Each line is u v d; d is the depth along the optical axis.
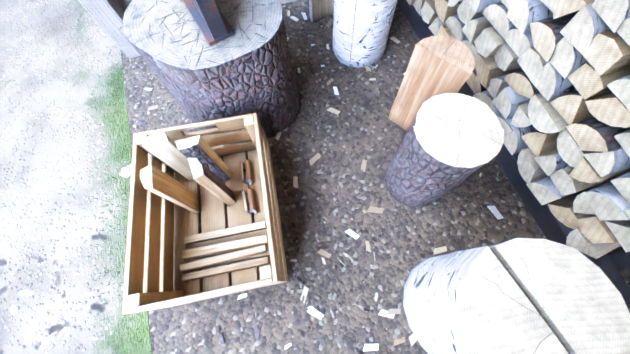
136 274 0.604
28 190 0.867
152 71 1.026
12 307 0.745
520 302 0.427
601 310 0.420
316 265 0.766
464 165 0.531
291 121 0.920
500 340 0.410
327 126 0.926
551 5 0.578
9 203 0.853
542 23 0.594
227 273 0.752
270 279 0.570
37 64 1.051
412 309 0.642
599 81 0.535
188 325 0.723
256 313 0.728
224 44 0.617
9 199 0.858
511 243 0.459
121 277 0.768
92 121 0.953
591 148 0.576
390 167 0.768
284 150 0.897
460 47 0.635
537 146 0.713
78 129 0.943
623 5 0.456
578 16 0.520
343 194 0.838
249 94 0.713
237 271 0.754
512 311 0.423
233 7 0.658
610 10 0.477
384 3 0.797
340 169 0.867
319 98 0.967
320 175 0.862
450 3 0.827
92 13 0.878
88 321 0.730
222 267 0.743
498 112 0.812
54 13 1.148
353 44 0.924
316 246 0.784
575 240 0.673
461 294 0.434
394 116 0.897
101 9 0.876
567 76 0.591
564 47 0.571
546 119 0.652
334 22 0.927
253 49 0.610
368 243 0.779
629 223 0.571
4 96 1.002
